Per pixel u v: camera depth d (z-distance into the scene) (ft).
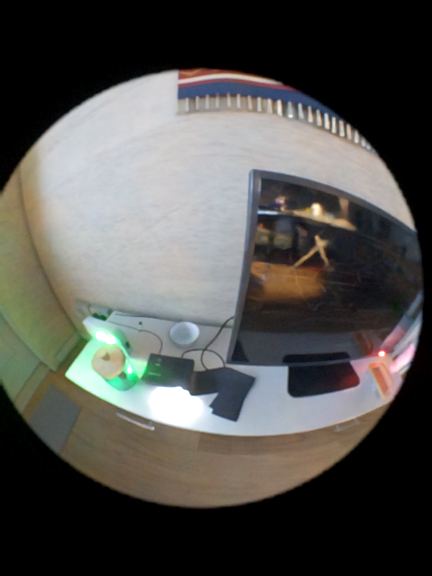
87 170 1.040
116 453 1.234
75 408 1.712
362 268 0.543
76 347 3.019
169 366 1.325
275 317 0.843
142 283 1.786
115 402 1.023
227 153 0.885
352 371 1.041
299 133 0.630
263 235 0.602
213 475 1.087
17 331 1.468
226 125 0.734
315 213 0.488
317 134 0.577
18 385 1.418
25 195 1.186
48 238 1.647
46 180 1.071
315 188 0.430
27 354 1.969
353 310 0.698
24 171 0.906
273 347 1.008
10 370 1.335
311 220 0.510
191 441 1.610
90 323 1.305
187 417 0.982
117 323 1.916
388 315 0.632
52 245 1.715
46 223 1.486
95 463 0.945
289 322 0.847
